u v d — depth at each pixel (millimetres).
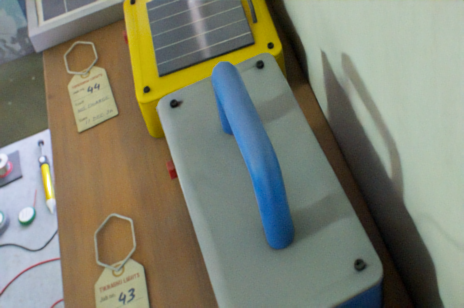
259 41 509
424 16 257
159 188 483
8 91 2859
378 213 425
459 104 248
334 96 455
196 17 534
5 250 1350
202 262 438
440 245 319
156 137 512
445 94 259
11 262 1329
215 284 332
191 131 400
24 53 2995
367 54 348
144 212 471
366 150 409
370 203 439
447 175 282
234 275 333
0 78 2922
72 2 619
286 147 381
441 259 323
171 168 392
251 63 431
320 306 316
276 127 392
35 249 1337
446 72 252
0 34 2899
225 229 352
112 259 450
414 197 338
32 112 2753
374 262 327
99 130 530
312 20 455
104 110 542
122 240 459
